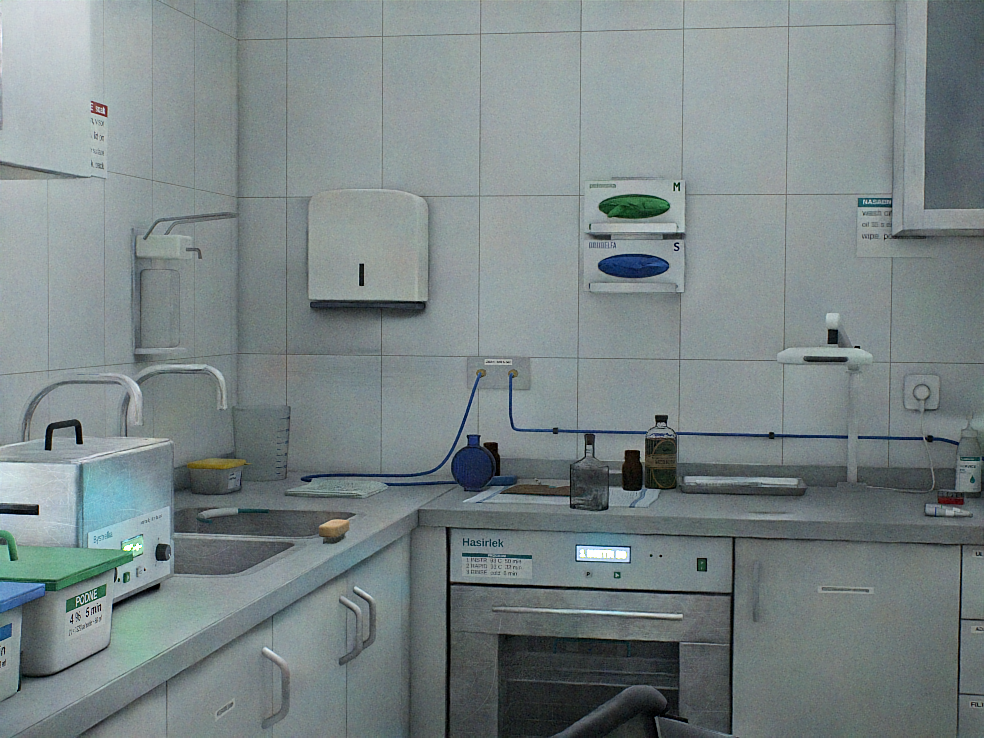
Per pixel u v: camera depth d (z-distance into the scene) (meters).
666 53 3.731
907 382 3.646
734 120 3.709
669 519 3.155
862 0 3.644
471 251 3.837
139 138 3.325
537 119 3.794
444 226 3.847
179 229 3.557
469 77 3.820
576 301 3.796
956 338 3.638
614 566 3.208
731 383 3.737
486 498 3.405
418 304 3.778
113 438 2.342
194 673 2.054
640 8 3.737
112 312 3.203
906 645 3.101
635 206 3.661
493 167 3.818
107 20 3.157
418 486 3.638
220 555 2.800
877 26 3.640
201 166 3.687
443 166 3.841
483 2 3.805
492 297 3.833
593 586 3.218
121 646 1.930
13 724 1.571
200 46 3.668
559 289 3.802
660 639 3.197
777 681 3.150
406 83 3.849
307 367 3.926
